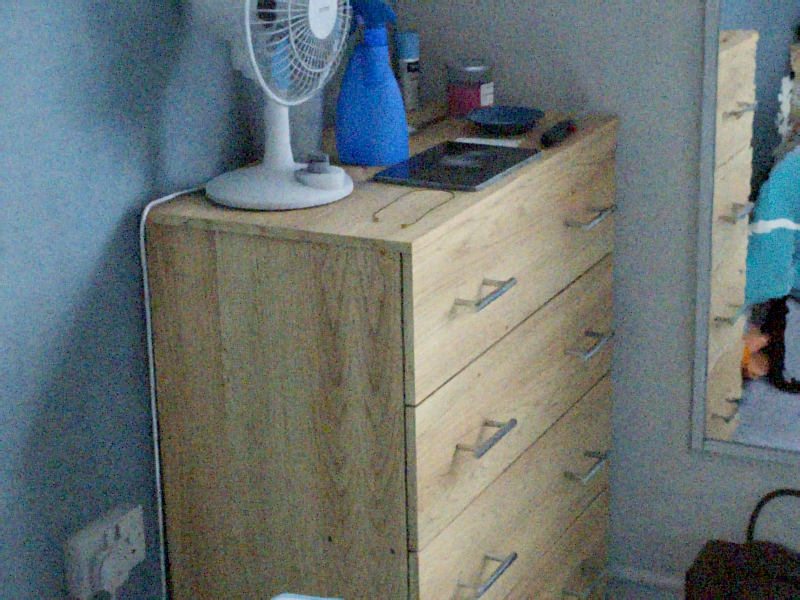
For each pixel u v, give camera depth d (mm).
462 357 2481
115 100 2402
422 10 3112
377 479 2419
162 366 2528
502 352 2615
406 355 2341
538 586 2882
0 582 2302
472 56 3096
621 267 3088
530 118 2890
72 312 2372
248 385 2469
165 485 2591
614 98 3001
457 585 2567
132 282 2492
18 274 2258
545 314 2758
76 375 2398
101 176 2394
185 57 2544
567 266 2821
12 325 2259
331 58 2464
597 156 2886
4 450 2276
